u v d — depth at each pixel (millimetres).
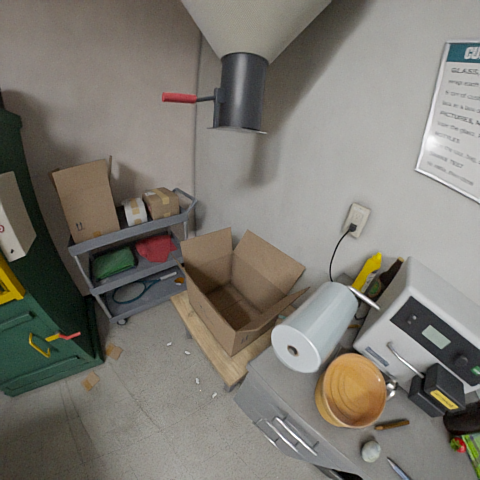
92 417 621
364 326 406
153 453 557
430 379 169
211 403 894
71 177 607
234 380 652
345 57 322
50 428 434
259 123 379
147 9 422
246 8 144
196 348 1223
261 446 664
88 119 726
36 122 491
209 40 241
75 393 704
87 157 867
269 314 577
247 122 357
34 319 513
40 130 537
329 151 574
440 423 147
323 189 661
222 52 255
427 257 381
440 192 293
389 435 178
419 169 325
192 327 860
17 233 369
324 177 637
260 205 995
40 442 339
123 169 1093
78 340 800
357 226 561
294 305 1017
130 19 424
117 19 386
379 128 383
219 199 1311
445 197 282
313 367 260
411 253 432
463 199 232
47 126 557
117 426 635
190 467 526
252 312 965
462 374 129
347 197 587
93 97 657
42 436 371
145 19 469
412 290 239
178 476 468
